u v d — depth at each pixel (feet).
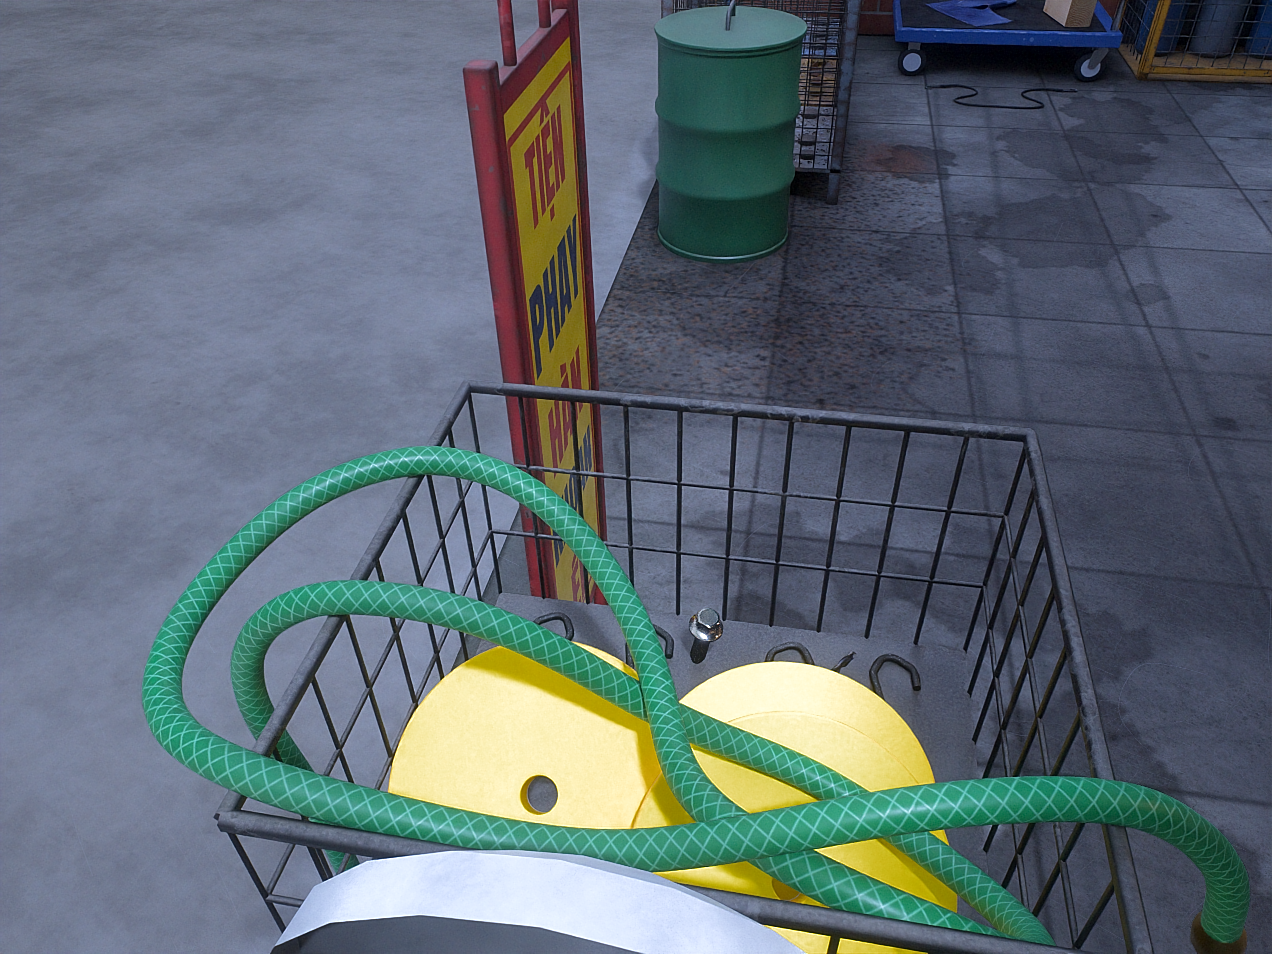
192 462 5.967
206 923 3.724
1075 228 8.130
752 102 7.002
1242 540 5.188
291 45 12.985
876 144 9.693
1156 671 4.525
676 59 6.979
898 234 8.122
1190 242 7.883
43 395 6.583
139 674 4.682
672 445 5.952
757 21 7.150
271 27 13.710
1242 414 6.059
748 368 6.597
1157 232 8.036
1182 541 5.193
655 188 8.981
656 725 1.274
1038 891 3.723
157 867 3.907
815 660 1.942
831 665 1.931
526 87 2.350
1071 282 7.416
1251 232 7.995
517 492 1.533
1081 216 8.306
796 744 1.472
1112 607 4.840
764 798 1.444
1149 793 1.031
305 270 7.916
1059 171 9.062
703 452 5.891
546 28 2.507
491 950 0.700
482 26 13.488
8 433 6.250
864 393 6.335
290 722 4.442
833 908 1.015
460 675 1.579
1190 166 9.079
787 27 7.048
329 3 14.689
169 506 5.648
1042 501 1.462
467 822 1.077
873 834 0.999
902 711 1.841
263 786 1.071
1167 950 3.541
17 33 13.786
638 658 1.375
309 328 7.192
